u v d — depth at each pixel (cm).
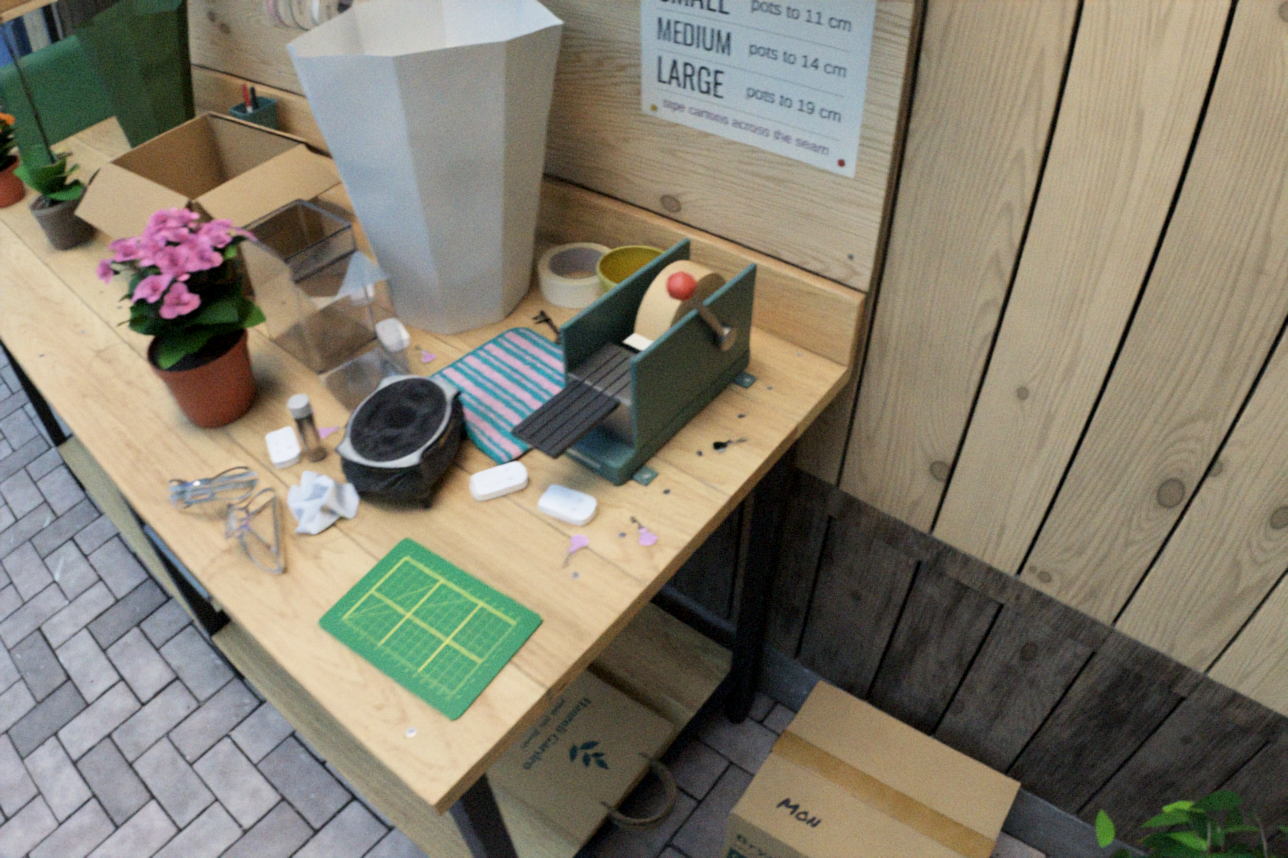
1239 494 81.9
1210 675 96.1
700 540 87.0
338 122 87.5
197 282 87.8
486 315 110.3
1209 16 60.1
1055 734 121.5
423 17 103.9
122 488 89.1
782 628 152.8
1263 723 93.3
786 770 130.2
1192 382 79.7
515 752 137.1
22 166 131.6
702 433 96.1
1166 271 75.7
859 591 133.2
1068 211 79.6
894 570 125.3
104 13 146.3
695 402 96.4
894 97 83.1
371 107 85.0
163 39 141.1
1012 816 139.9
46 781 145.5
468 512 87.3
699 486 90.0
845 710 138.1
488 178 95.1
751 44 90.0
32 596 181.6
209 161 132.5
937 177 87.1
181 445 94.6
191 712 162.1
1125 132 71.3
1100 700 111.6
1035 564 106.9
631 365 82.1
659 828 147.5
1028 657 116.7
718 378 99.0
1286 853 100.5
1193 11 60.8
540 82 94.4
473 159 92.3
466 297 106.5
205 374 90.0
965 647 124.4
